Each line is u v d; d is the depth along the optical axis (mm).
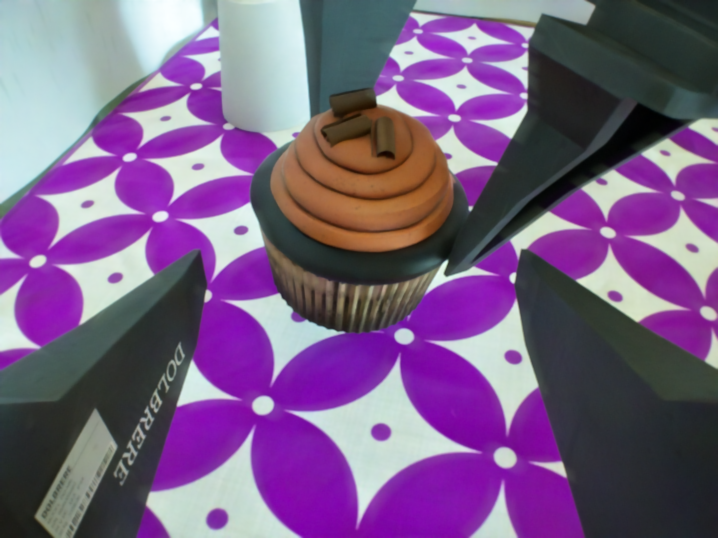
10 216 297
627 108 93
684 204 309
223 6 309
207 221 294
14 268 268
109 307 99
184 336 115
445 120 367
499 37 469
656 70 88
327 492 193
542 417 214
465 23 490
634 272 270
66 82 331
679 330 244
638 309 253
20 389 76
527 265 119
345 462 201
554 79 100
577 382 98
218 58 433
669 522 72
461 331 244
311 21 168
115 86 388
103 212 299
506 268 271
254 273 267
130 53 392
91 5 343
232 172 324
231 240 283
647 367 81
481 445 205
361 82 187
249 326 245
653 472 76
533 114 116
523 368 230
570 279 109
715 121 380
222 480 195
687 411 68
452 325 246
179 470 197
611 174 328
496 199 134
